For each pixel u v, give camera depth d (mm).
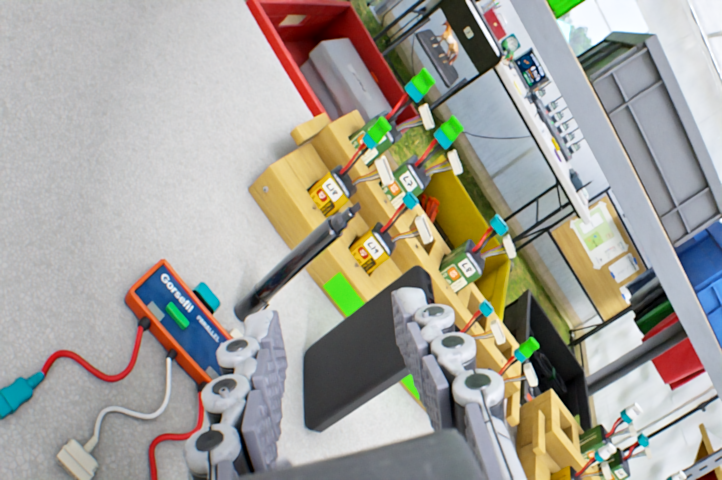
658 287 3218
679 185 731
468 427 115
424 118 485
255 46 438
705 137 3796
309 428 306
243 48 414
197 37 343
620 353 3664
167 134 278
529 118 2737
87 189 195
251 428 94
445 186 1060
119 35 246
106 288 191
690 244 942
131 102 248
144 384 196
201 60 341
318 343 338
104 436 159
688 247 927
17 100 152
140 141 249
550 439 621
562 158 3282
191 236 274
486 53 2317
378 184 477
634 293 3323
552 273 4084
